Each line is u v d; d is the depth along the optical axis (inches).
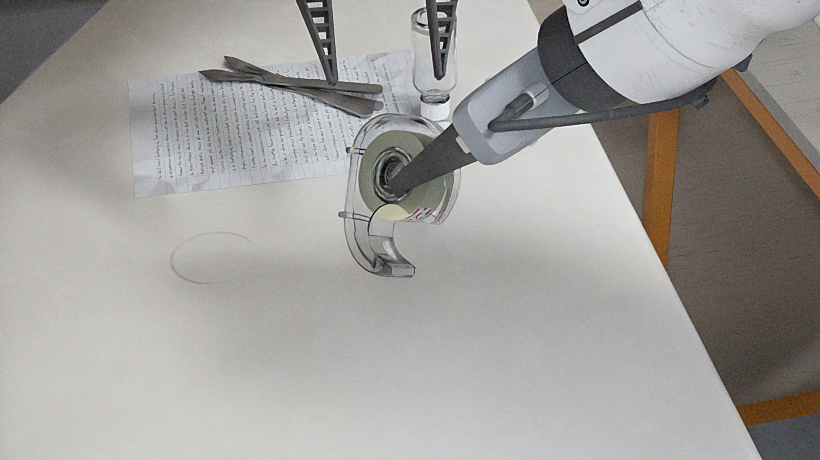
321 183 46.18
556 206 44.98
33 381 39.57
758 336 80.39
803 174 53.69
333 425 38.03
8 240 44.33
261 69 51.12
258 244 43.89
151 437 37.86
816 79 55.98
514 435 37.60
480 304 41.55
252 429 37.99
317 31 39.07
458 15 54.00
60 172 46.98
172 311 41.64
